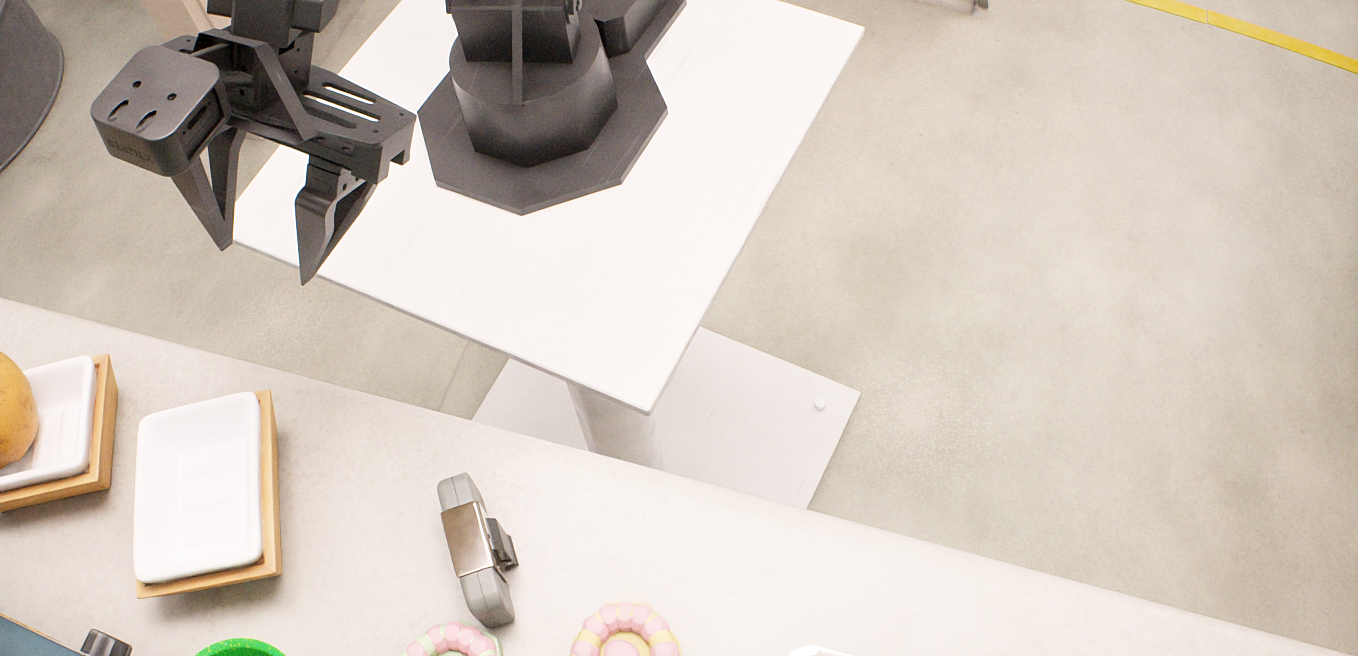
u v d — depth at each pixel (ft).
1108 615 1.858
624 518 2.004
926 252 5.574
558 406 5.322
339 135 1.451
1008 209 5.654
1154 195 5.641
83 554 2.059
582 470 2.048
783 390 5.265
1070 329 5.335
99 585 2.029
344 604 1.976
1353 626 4.589
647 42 2.815
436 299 2.561
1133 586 4.779
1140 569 4.808
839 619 1.898
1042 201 5.663
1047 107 5.935
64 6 7.172
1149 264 5.461
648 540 1.983
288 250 2.664
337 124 1.569
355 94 1.567
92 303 5.907
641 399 2.411
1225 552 4.801
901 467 5.105
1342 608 4.630
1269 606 4.675
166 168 1.257
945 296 5.460
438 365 5.516
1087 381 5.212
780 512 1.991
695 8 2.898
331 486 2.075
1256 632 1.835
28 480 1.971
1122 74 6.019
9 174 6.458
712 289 2.512
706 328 5.481
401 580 1.987
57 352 2.271
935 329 5.387
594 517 2.009
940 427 5.171
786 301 5.511
